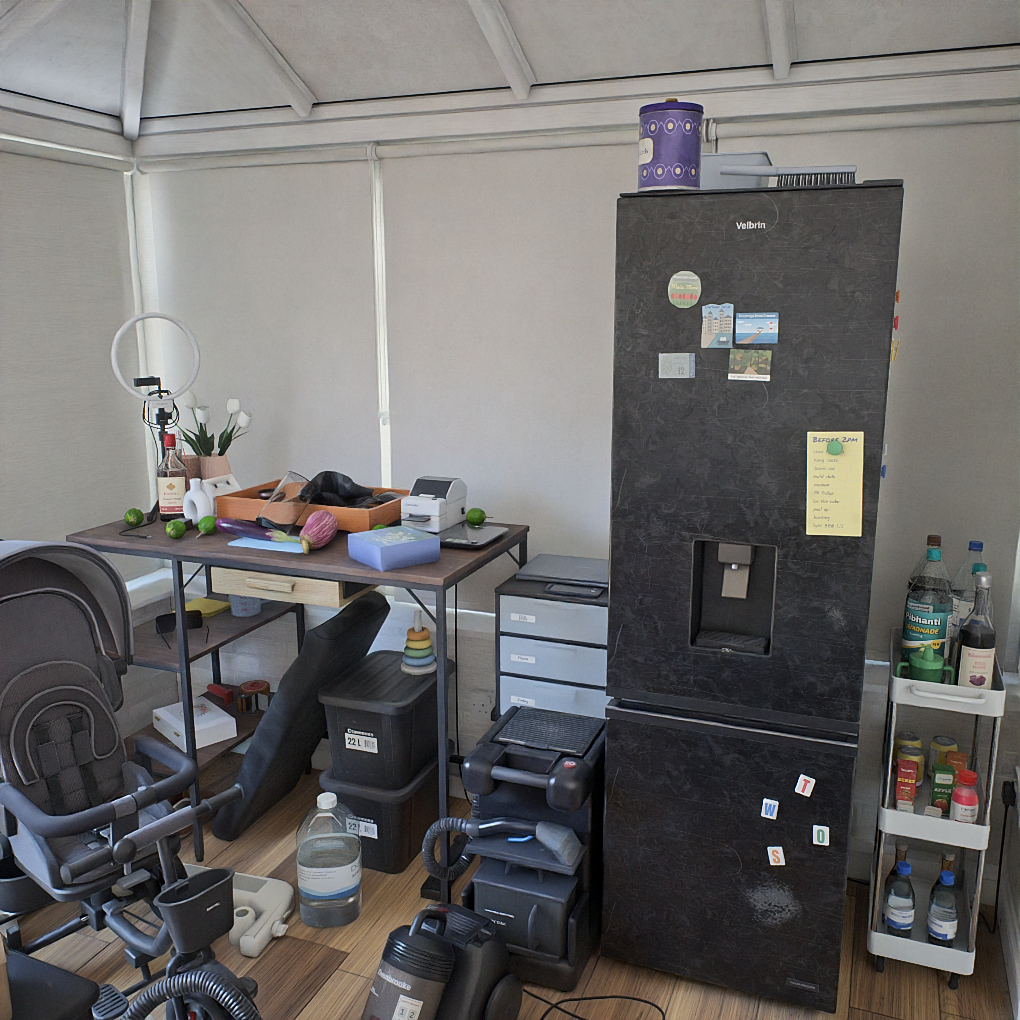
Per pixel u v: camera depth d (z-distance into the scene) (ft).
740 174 6.876
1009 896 8.070
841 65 8.008
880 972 7.685
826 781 6.680
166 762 7.337
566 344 9.456
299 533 8.400
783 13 7.473
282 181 10.241
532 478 9.874
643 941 7.471
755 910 7.072
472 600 10.418
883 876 8.559
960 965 7.312
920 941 7.691
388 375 10.242
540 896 7.372
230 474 9.965
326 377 10.526
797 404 6.246
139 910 8.496
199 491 9.252
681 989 7.522
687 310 6.383
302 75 9.439
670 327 6.446
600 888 7.919
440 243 9.726
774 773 6.807
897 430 8.505
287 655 10.965
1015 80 7.600
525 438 9.813
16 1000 5.387
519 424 9.807
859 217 5.892
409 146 9.520
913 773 7.536
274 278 10.515
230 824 9.412
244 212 10.487
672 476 6.646
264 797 9.603
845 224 5.929
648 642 6.957
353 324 10.273
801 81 8.151
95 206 10.444
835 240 5.967
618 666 7.081
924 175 8.030
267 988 7.532
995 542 8.396
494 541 8.758
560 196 9.184
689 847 7.165
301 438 10.803
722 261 6.239
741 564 6.639
